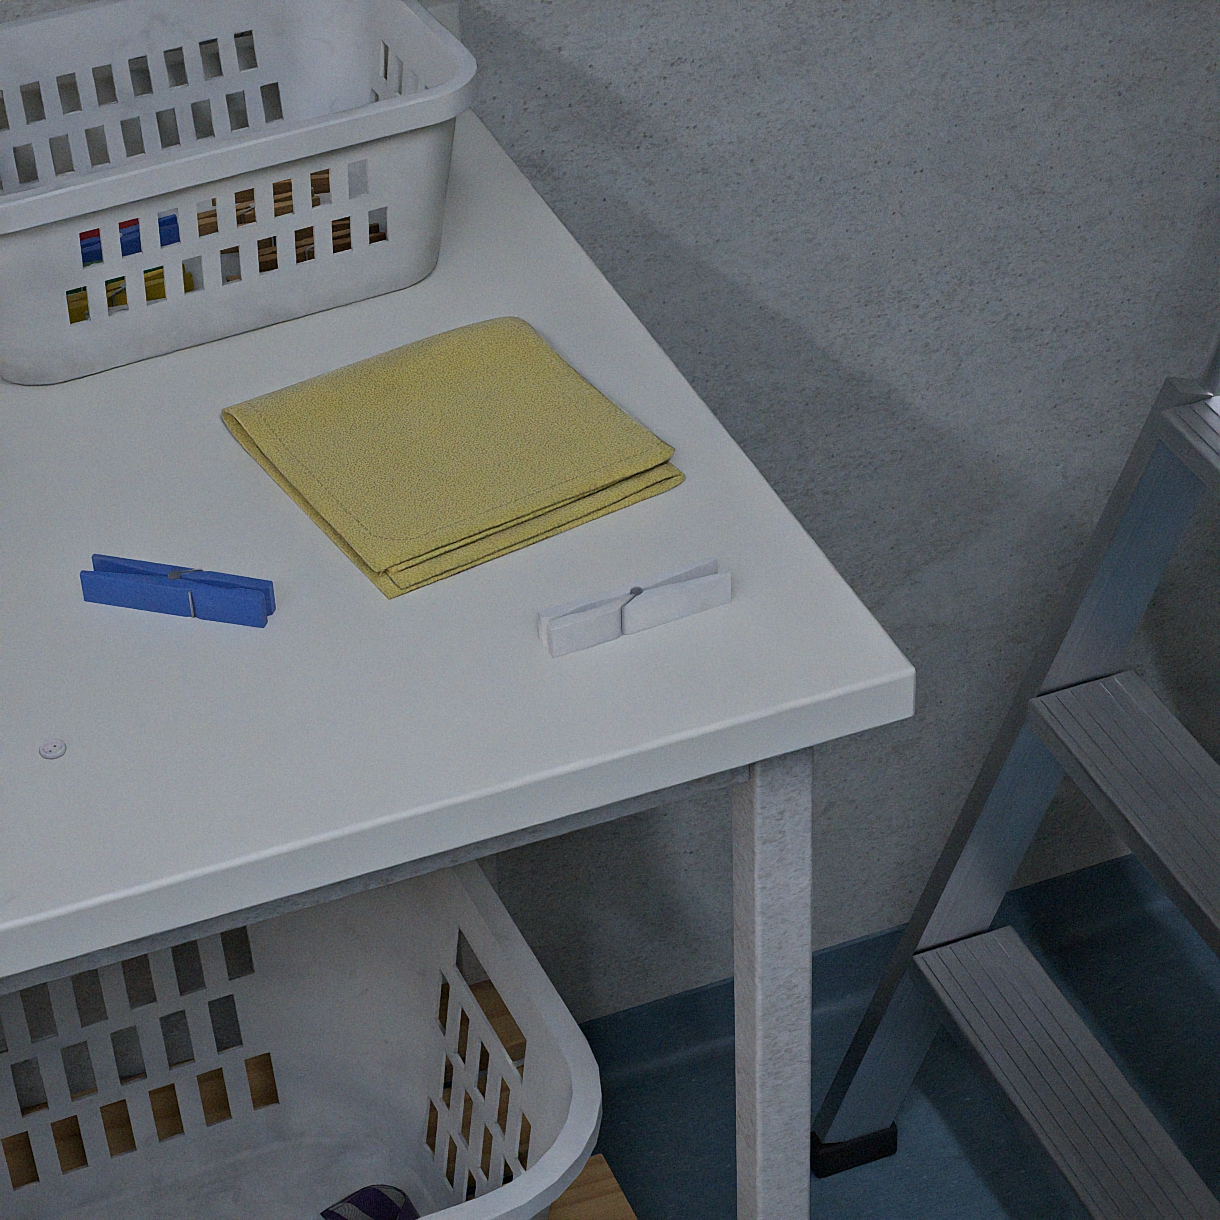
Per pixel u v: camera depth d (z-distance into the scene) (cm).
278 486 145.1
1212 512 223.2
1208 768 193.0
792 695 131.1
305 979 192.9
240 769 128.4
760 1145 152.6
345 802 126.5
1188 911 184.4
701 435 147.3
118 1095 191.6
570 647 133.8
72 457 147.7
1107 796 191.4
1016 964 209.8
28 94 165.7
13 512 144.1
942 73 192.1
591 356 153.3
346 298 157.5
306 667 133.8
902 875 232.5
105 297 150.4
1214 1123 226.2
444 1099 201.5
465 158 170.3
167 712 131.6
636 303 193.1
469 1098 201.5
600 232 189.1
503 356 150.8
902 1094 221.1
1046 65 194.8
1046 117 197.2
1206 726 236.2
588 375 151.9
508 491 141.9
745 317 197.0
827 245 196.3
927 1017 216.6
